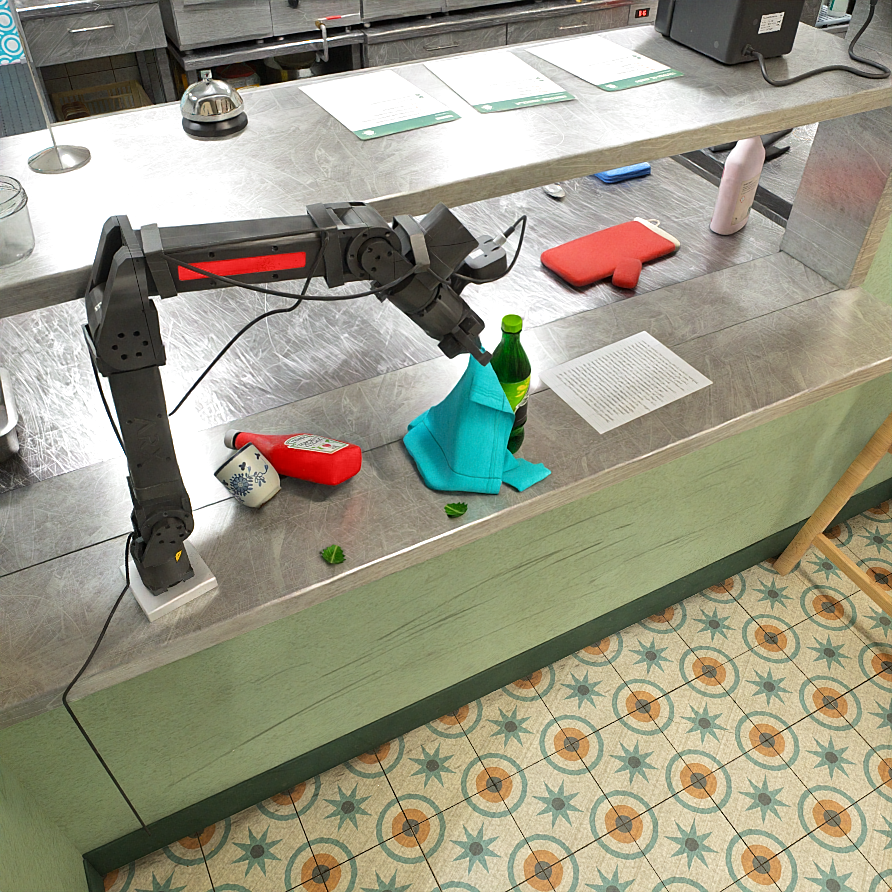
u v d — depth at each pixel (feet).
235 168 3.186
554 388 4.313
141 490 2.901
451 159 3.261
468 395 3.497
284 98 3.717
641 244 5.262
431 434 3.949
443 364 4.453
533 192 5.938
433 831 5.516
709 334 4.688
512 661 6.103
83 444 3.967
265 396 4.243
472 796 5.696
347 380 4.345
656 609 6.767
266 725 5.095
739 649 6.579
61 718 4.138
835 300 4.960
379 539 3.555
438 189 3.111
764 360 4.513
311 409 4.172
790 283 5.092
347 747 5.730
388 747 5.951
